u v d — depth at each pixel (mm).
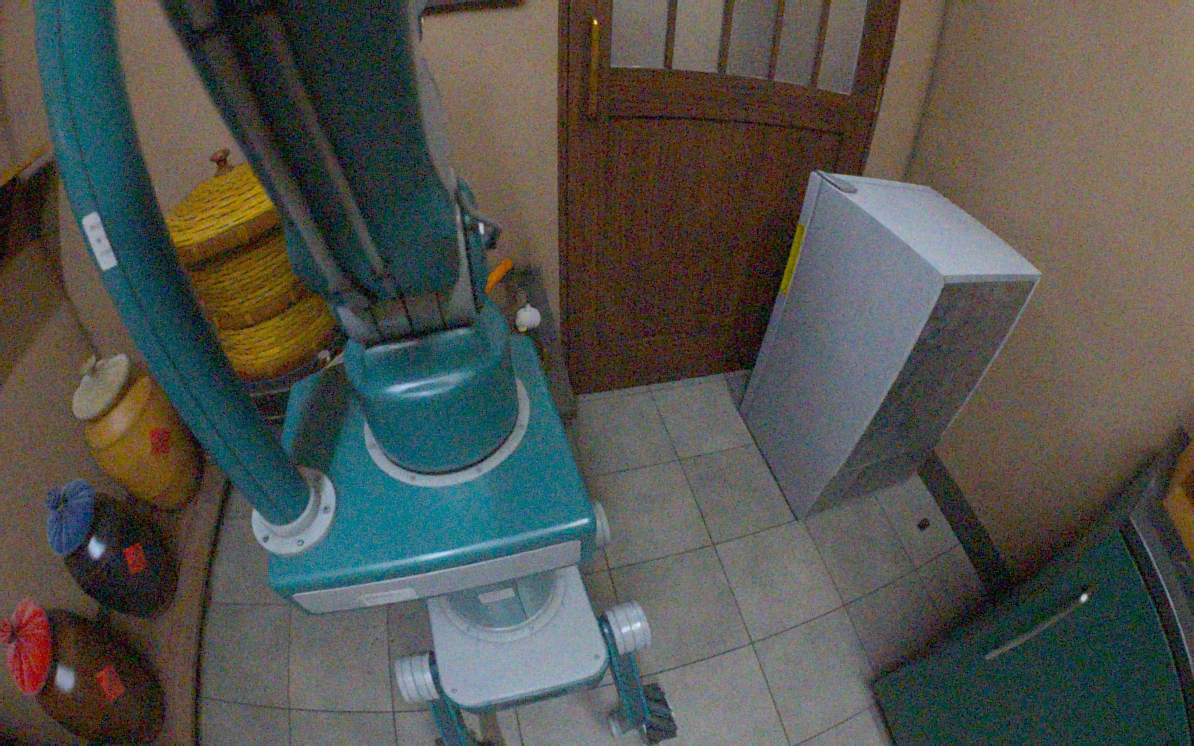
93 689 388
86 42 74
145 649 720
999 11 652
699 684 944
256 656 871
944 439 1251
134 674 557
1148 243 467
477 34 788
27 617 315
